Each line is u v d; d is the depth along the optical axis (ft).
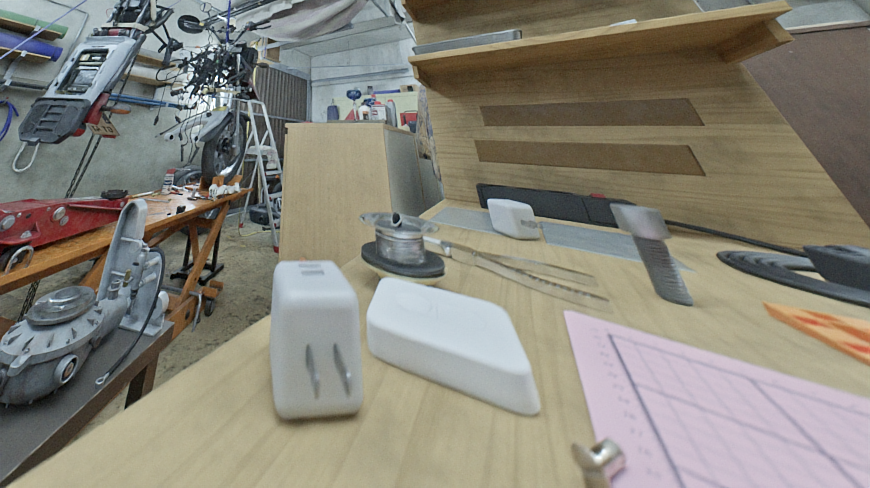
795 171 1.269
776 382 0.439
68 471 0.287
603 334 0.538
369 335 0.482
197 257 5.248
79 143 8.170
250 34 15.528
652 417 0.369
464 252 0.881
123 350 2.237
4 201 6.723
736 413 0.381
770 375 0.453
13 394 1.687
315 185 4.407
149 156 9.649
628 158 1.582
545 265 0.820
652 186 1.495
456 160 2.084
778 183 1.283
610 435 0.342
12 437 1.565
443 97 2.306
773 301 0.720
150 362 2.375
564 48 1.673
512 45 1.711
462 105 2.198
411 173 5.297
